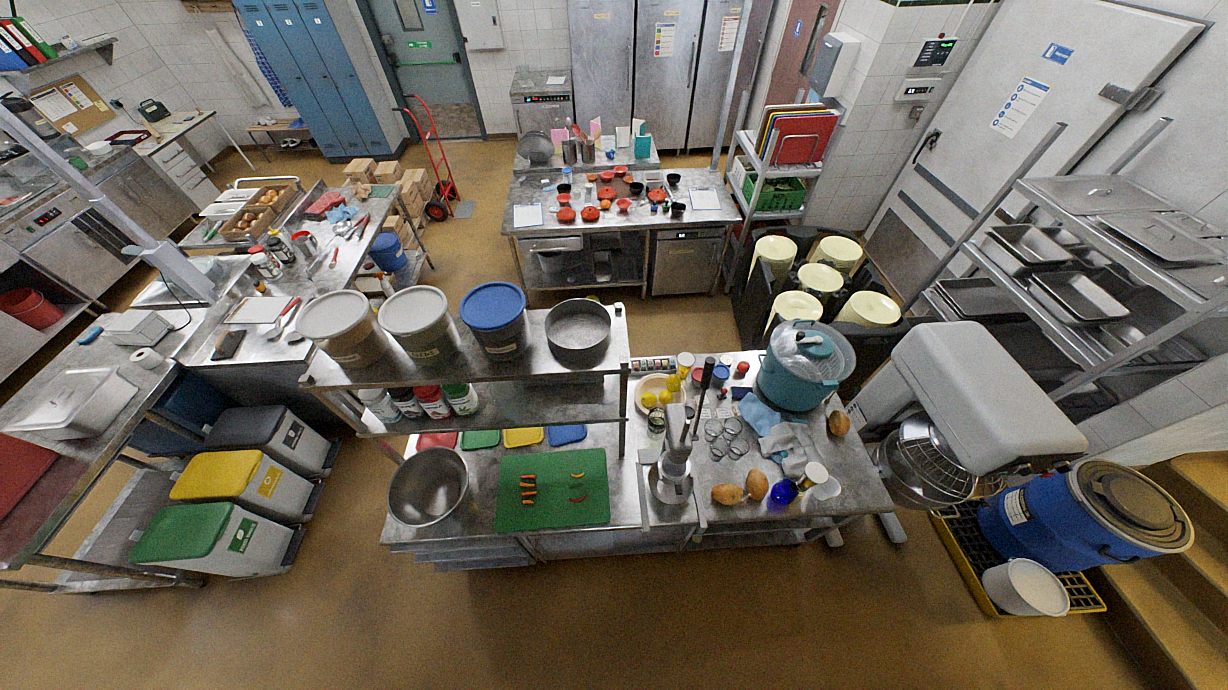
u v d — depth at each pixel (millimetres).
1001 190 2053
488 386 1441
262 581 2144
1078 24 2095
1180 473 1951
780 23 4034
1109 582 1932
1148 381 1961
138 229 1891
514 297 1076
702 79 4490
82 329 3417
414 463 1538
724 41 4215
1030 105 2339
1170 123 1839
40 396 1720
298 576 2155
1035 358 2220
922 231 3153
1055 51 2202
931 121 3141
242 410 2158
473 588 2099
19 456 1572
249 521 1934
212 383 2157
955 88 2890
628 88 4474
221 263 2574
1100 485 1671
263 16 4075
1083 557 1743
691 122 4853
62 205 3262
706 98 4649
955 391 1413
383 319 1031
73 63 3947
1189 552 1860
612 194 2977
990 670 1840
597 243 3659
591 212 2816
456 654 1922
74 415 1651
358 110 4810
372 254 3326
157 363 2001
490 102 5335
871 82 2886
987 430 1306
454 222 4359
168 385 2009
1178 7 1796
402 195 3976
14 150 3292
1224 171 1692
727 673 1854
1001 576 1878
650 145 3280
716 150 3154
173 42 4649
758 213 2892
